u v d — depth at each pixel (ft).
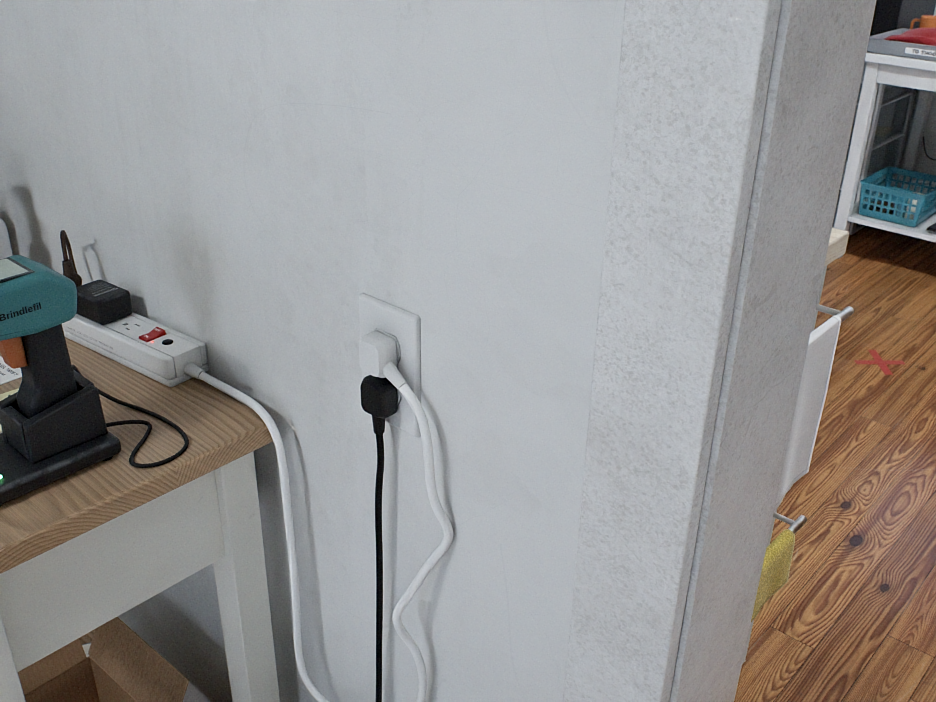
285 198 2.673
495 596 2.624
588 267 2.018
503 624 2.642
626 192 1.823
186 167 2.975
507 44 1.967
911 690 5.398
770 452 2.202
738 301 1.797
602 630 2.287
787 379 2.127
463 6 2.012
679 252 1.786
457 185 2.200
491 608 2.655
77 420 2.709
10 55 3.569
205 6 2.630
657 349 1.897
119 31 2.981
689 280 1.792
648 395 1.951
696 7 1.601
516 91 1.992
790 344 2.068
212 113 2.779
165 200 3.132
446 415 2.506
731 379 1.869
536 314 2.166
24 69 3.527
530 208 2.073
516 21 1.932
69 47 3.236
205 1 2.623
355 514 2.976
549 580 2.445
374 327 2.562
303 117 2.499
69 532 2.557
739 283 1.783
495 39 1.983
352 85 2.329
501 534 2.516
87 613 2.819
